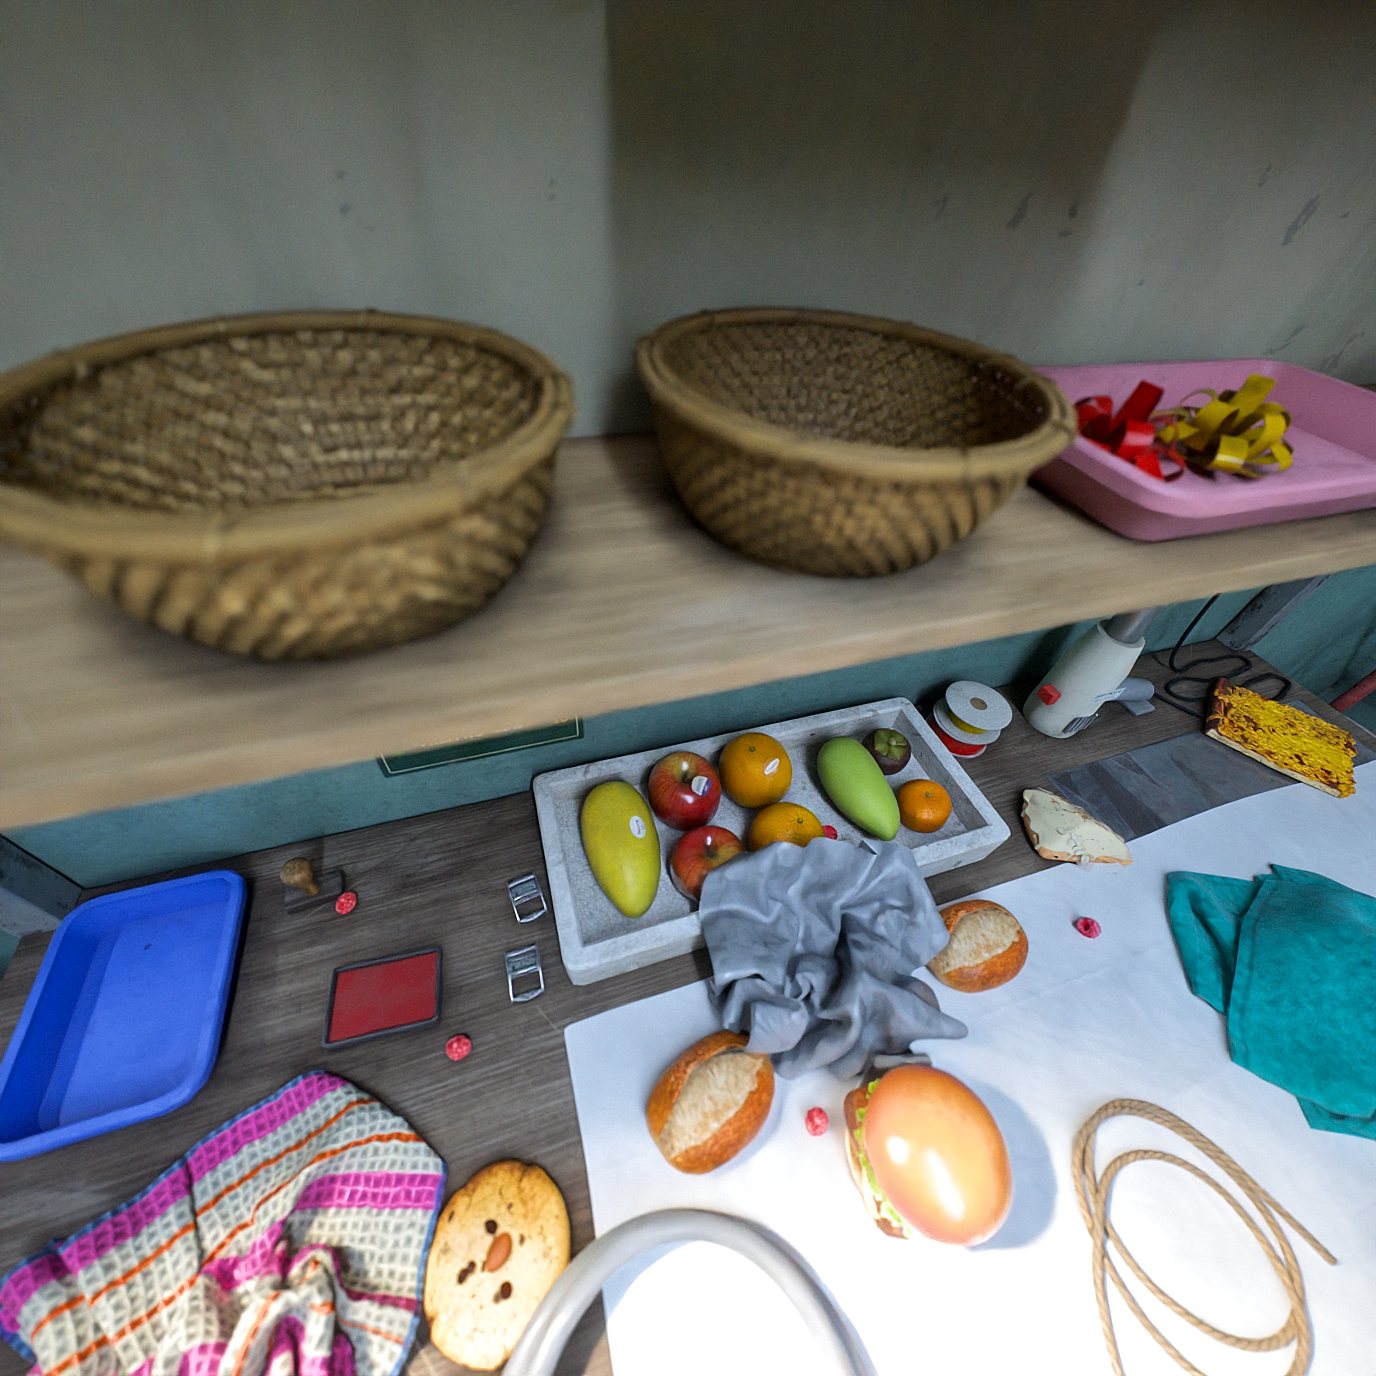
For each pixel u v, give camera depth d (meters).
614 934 0.559
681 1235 0.404
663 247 0.341
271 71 0.251
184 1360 0.349
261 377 0.302
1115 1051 0.532
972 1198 0.377
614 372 0.382
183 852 0.582
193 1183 0.426
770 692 0.698
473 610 0.263
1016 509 0.369
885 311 0.409
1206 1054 0.535
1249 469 0.417
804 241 0.362
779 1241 0.429
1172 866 0.670
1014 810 0.711
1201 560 0.341
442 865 0.613
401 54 0.259
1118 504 0.344
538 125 0.288
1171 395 0.499
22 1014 0.467
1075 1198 0.458
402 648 0.245
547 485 0.252
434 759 0.593
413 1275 0.401
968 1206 0.375
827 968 0.510
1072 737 0.802
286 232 0.288
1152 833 0.699
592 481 0.357
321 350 0.308
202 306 0.298
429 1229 0.414
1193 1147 0.486
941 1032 0.472
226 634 0.240
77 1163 0.433
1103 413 0.372
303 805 0.587
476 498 0.193
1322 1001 0.527
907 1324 0.404
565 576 0.288
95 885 0.577
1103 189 0.395
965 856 0.624
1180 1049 0.537
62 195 0.257
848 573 0.298
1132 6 0.328
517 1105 0.475
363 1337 0.378
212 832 0.575
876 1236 0.433
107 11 0.228
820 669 0.278
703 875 0.545
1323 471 0.439
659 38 0.280
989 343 0.453
